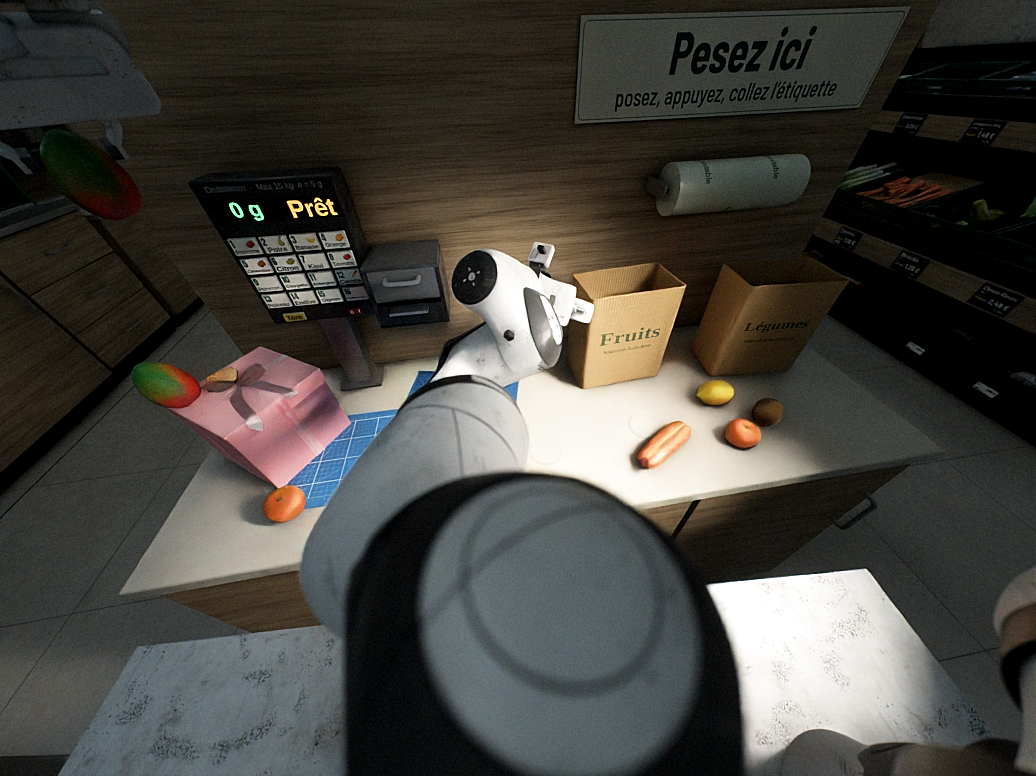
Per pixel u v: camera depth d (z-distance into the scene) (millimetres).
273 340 838
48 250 1821
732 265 783
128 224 2255
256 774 365
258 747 379
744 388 823
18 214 1809
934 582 1226
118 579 1296
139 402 1994
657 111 647
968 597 1191
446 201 695
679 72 614
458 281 425
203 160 593
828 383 829
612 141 672
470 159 653
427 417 218
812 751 349
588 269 847
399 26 525
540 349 432
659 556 93
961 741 372
